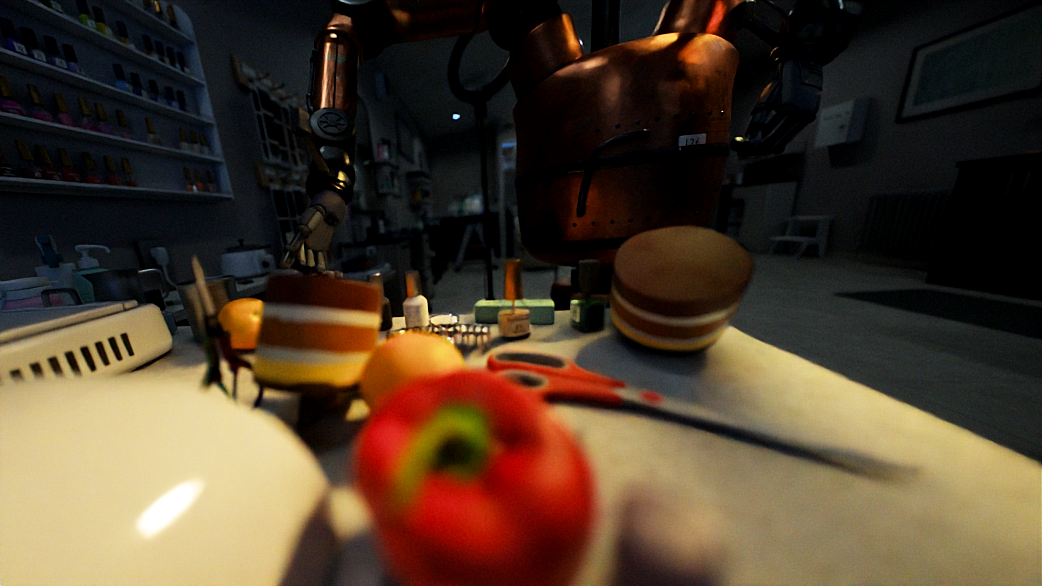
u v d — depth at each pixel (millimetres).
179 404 109
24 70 702
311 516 115
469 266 5617
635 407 204
